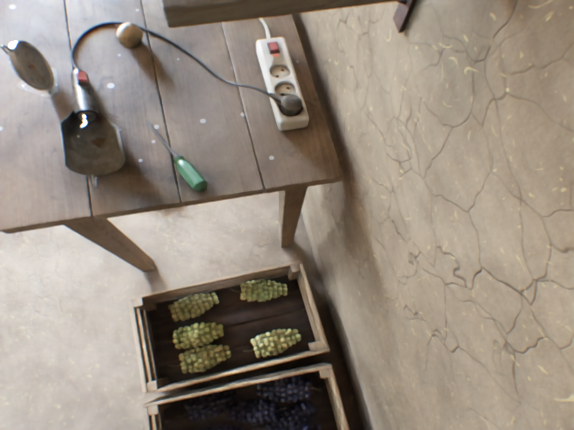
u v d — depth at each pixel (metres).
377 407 1.139
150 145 0.850
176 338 1.425
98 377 1.437
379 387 1.067
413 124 0.554
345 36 0.736
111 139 0.844
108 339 1.477
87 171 0.806
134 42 0.902
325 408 1.417
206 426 1.386
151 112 0.874
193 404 1.347
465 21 0.404
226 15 0.333
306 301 1.443
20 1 0.952
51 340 1.470
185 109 0.880
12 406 1.401
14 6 0.946
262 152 0.855
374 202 0.776
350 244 1.022
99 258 1.568
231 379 1.450
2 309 1.497
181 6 0.318
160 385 1.292
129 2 0.964
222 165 0.842
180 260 1.576
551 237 0.357
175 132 0.861
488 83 0.391
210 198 0.821
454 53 0.432
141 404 1.415
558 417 0.406
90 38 0.928
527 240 0.387
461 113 0.443
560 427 0.407
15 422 1.387
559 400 0.398
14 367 1.438
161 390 1.250
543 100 0.332
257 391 1.319
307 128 0.877
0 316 1.489
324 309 1.538
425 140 0.531
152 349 1.415
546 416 0.423
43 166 0.825
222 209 1.649
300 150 0.860
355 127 0.788
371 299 0.951
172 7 0.317
